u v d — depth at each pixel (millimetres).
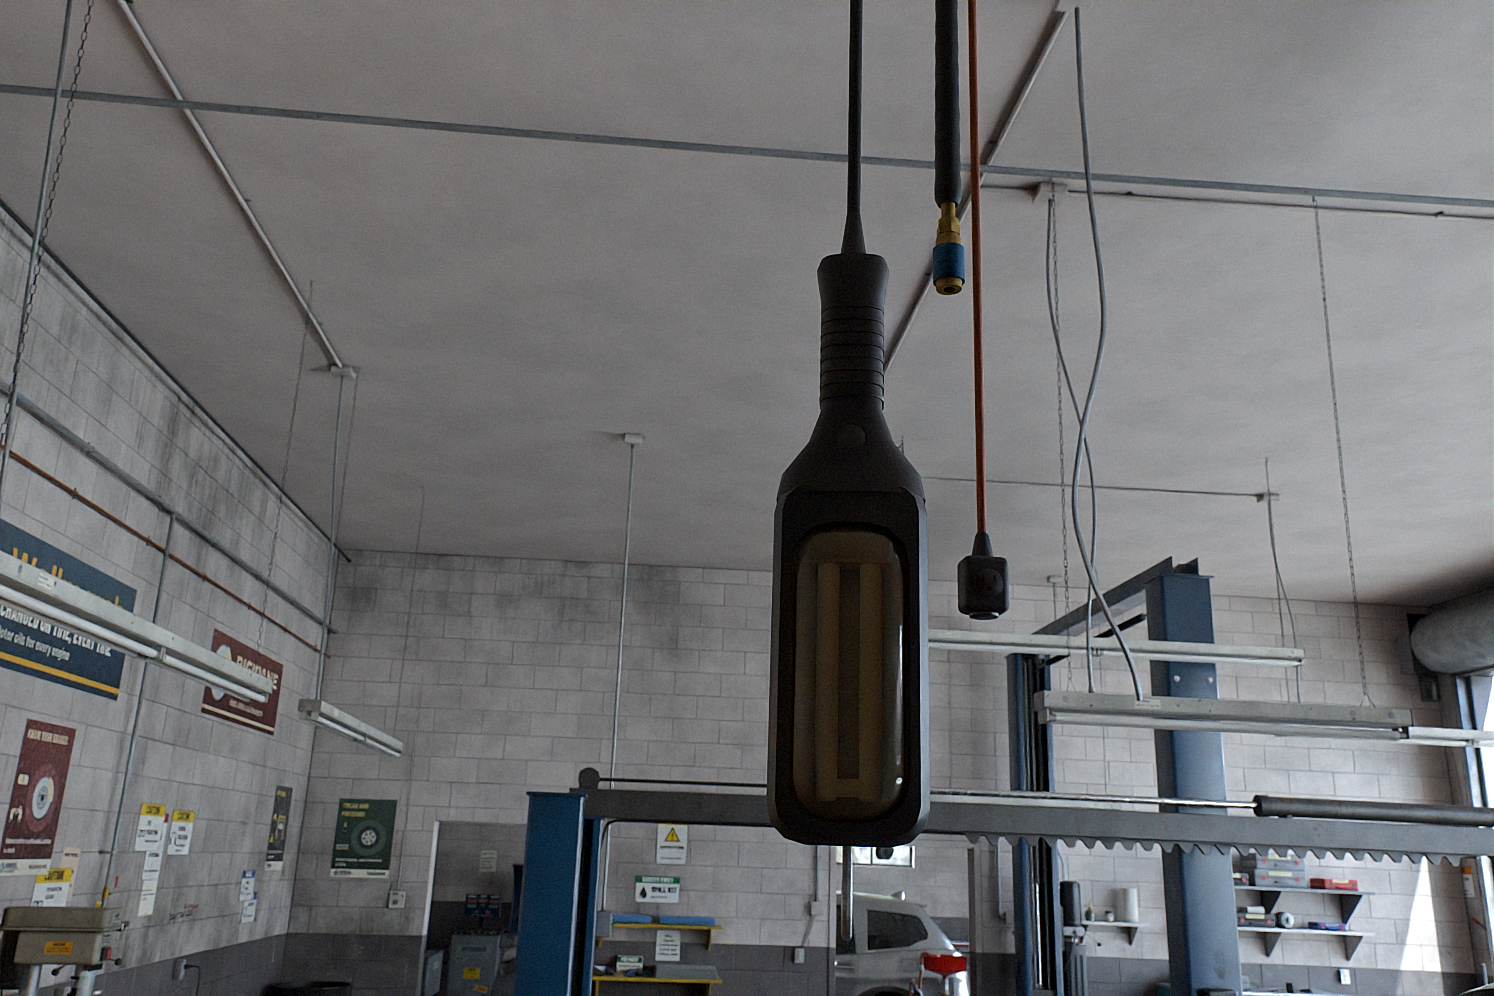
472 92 4239
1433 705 11256
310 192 4928
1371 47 3866
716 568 11042
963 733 10821
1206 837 6994
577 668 10692
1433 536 9201
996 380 6561
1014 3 3713
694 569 11022
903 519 689
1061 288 5503
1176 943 7111
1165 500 8558
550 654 10706
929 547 10047
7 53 4145
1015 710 10374
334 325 6172
